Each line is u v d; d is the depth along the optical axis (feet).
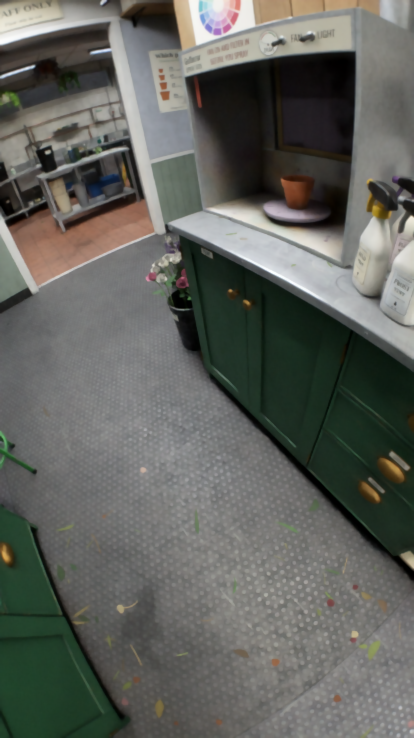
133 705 2.292
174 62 6.166
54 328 7.187
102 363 6.053
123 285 8.000
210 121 2.566
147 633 2.902
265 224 2.722
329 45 1.069
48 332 7.119
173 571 3.402
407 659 2.183
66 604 3.175
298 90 2.213
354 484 2.879
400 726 1.643
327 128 2.294
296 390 3.042
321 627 2.698
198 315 4.144
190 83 2.180
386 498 2.477
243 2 2.074
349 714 1.921
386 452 2.208
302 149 2.685
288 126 2.624
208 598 3.134
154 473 4.351
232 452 4.412
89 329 6.897
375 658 2.303
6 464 4.730
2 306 8.247
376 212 1.505
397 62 1.101
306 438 3.322
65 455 4.731
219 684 2.422
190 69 1.980
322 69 1.861
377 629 2.527
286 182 2.435
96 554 3.626
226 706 2.231
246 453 4.369
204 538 3.644
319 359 2.418
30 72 10.811
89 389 5.632
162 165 8.361
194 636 2.840
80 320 7.213
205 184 3.056
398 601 2.678
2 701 1.185
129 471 4.418
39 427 5.187
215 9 2.383
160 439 4.721
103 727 1.702
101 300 7.668
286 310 2.497
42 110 13.596
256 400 3.993
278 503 3.812
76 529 3.884
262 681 2.387
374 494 2.574
